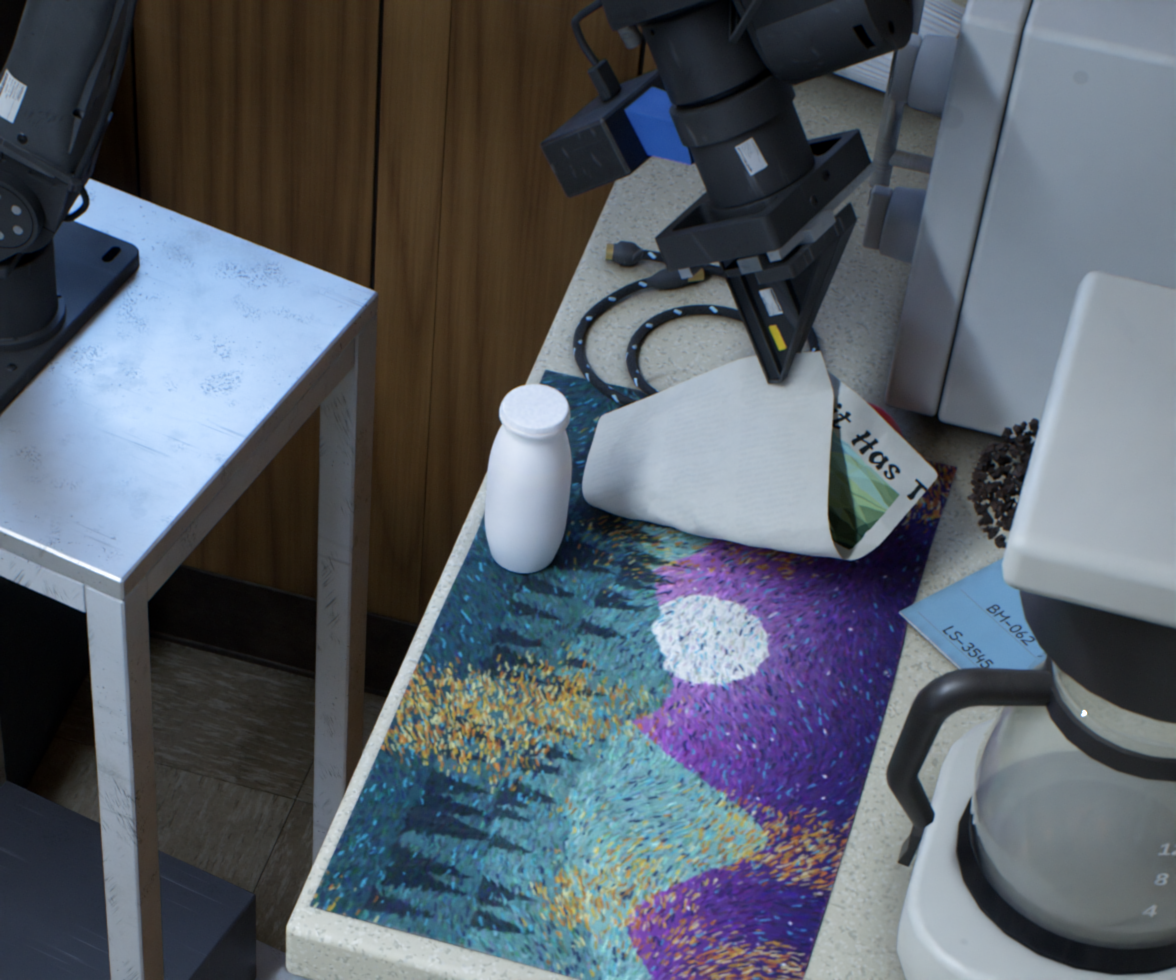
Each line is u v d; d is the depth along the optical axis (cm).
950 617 163.2
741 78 149.6
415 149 235.8
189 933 223.6
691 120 151.0
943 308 165.3
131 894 188.9
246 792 275.1
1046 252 160.6
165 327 180.7
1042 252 160.7
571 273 240.4
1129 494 123.8
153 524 170.4
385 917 148.7
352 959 148.4
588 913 149.5
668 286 178.8
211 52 234.6
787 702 159.0
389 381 254.5
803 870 151.9
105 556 168.6
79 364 178.3
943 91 159.4
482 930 148.5
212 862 269.8
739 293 159.4
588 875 151.0
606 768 155.5
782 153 151.6
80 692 281.6
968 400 169.4
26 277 174.1
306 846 271.4
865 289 180.2
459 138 233.8
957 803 149.3
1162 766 134.5
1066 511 123.0
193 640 285.3
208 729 279.5
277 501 268.9
